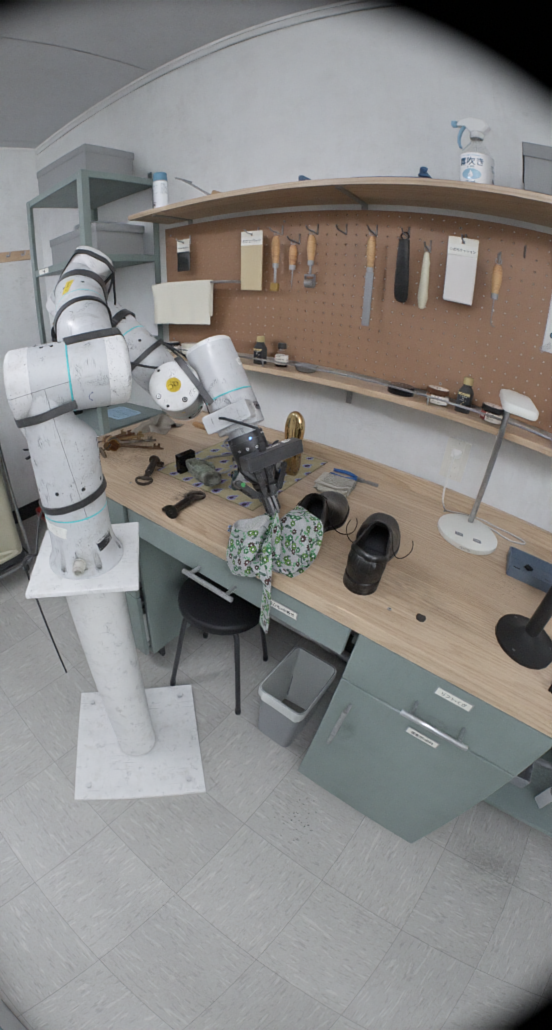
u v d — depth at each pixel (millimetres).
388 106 535
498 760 549
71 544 701
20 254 1720
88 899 835
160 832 1026
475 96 377
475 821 920
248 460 661
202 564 955
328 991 580
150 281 1428
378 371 993
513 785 856
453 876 789
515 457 827
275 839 994
